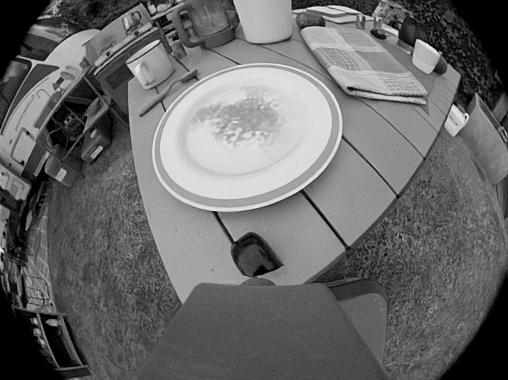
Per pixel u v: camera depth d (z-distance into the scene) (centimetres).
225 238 15.0
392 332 46.7
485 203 48.2
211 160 18.2
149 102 25.5
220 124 20.2
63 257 100.2
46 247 112.7
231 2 313.4
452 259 49.6
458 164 69.2
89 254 95.9
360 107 18.3
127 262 88.6
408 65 21.4
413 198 72.4
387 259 64.8
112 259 91.1
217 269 14.0
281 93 20.8
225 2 95.3
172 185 16.1
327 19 33.6
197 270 14.2
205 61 30.2
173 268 14.6
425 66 18.5
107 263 90.0
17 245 104.5
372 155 15.5
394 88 17.2
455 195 62.5
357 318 39.2
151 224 16.9
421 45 15.7
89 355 53.7
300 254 13.3
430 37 71.7
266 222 14.9
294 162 15.0
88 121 114.5
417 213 68.8
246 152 17.8
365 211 13.5
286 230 14.3
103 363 51.2
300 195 15.4
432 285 49.3
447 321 32.0
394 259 63.4
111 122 166.2
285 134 17.9
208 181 15.8
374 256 67.3
